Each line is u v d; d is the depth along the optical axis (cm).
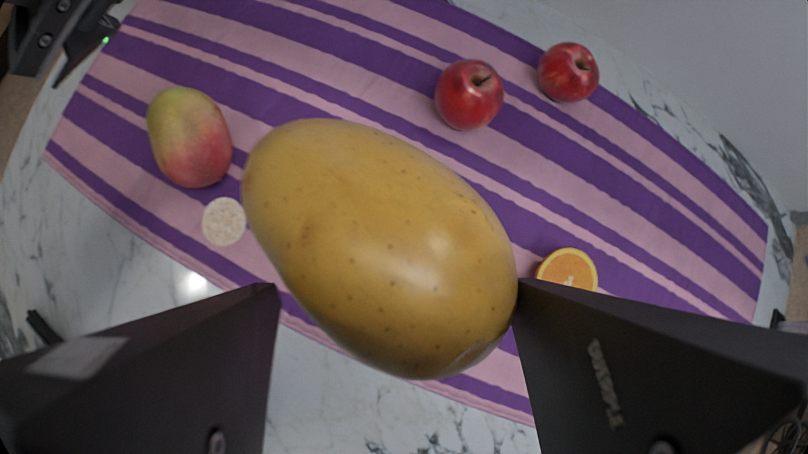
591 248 43.2
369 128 10.5
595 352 6.2
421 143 42.9
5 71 109.5
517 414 39.2
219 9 43.4
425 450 37.7
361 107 42.9
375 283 7.9
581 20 47.7
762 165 47.7
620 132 46.3
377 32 44.8
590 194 44.2
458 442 38.2
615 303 6.7
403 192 8.5
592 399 6.1
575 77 39.5
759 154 46.2
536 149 44.3
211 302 7.4
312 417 37.1
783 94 32.3
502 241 9.1
